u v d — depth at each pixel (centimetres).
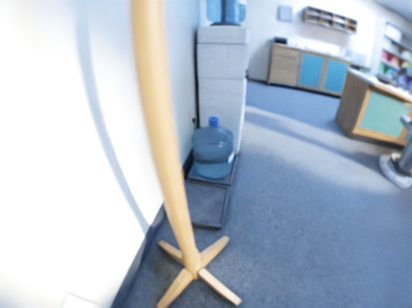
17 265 15.4
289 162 138.4
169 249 72.4
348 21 226.7
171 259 76.6
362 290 51.3
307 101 263.5
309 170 130.1
